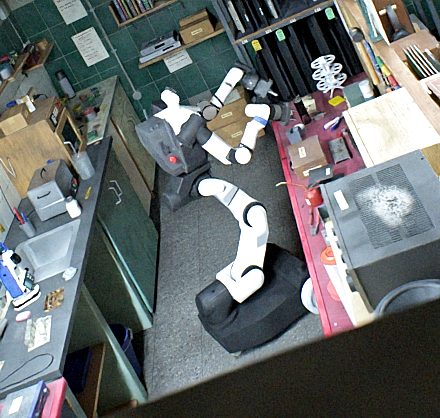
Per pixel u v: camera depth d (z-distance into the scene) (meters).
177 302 4.952
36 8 6.605
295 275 4.303
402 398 0.260
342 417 0.264
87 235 4.343
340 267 2.074
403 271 1.822
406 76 2.746
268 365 0.299
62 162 4.892
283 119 4.088
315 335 4.157
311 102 4.548
